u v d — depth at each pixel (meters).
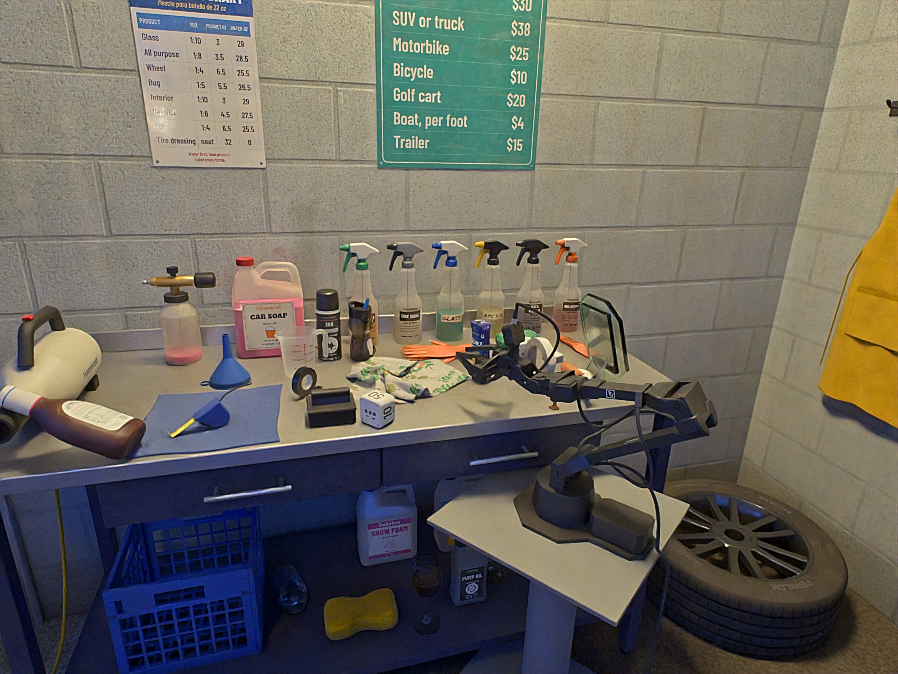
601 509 1.172
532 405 1.337
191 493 1.151
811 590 1.716
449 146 1.670
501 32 1.606
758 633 1.705
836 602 1.726
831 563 1.828
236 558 1.805
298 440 1.155
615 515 1.155
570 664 1.686
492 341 1.752
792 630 1.695
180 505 1.153
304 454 1.155
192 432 1.167
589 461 1.148
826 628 1.752
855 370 1.909
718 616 1.736
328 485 1.235
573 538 1.151
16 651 1.161
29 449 1.096
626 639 1.707
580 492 1.179
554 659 1.320
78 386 1.205
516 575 1.768
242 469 1.165
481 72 1.627
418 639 1.534
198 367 1.496
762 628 1.697
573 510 1.173
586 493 1.177
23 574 1.707
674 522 1.224
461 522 1.203
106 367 1.479
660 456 1.495
